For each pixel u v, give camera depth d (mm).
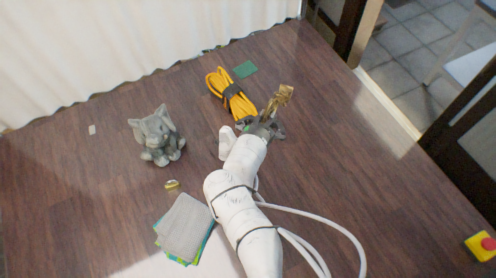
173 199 1132
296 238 455
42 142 1282
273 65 1415
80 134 1291
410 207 1071
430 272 970
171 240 1010
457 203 1069
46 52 1120
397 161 1156
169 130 1097
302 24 1534
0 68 1088
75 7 1058
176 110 1323
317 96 1319
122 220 1105
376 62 2430
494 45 2146
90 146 1260
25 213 1137
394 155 1169
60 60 1184
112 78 1363
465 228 1028
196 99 1345
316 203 1097
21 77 1163
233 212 501
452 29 2559
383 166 1150
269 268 392
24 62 1125
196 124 1283
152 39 1283
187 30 1331
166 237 1018
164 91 1376
